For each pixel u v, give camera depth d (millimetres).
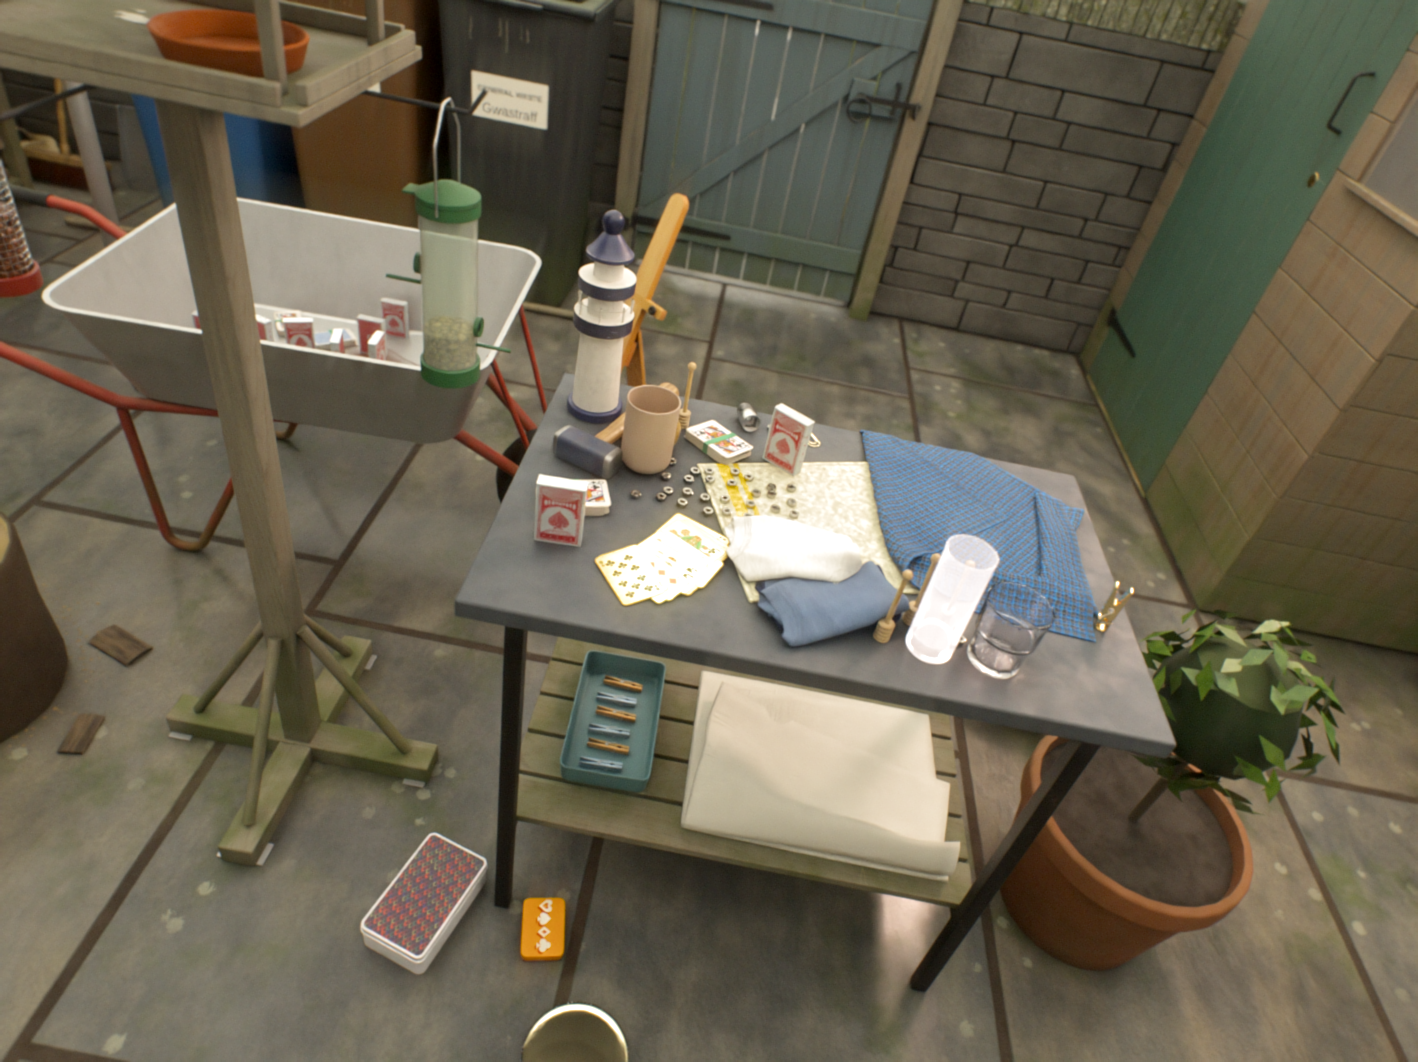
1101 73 3064
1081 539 1328
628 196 3427
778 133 3239
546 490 1088
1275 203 2487
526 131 2857
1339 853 1906
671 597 1089
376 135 2928
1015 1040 1498
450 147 2940
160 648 1845
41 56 832
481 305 2173
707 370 3104
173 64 823
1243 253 2598
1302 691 1230
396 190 3041
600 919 1548
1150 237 3218
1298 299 2300
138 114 2995
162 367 1741
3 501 2099
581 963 1486
